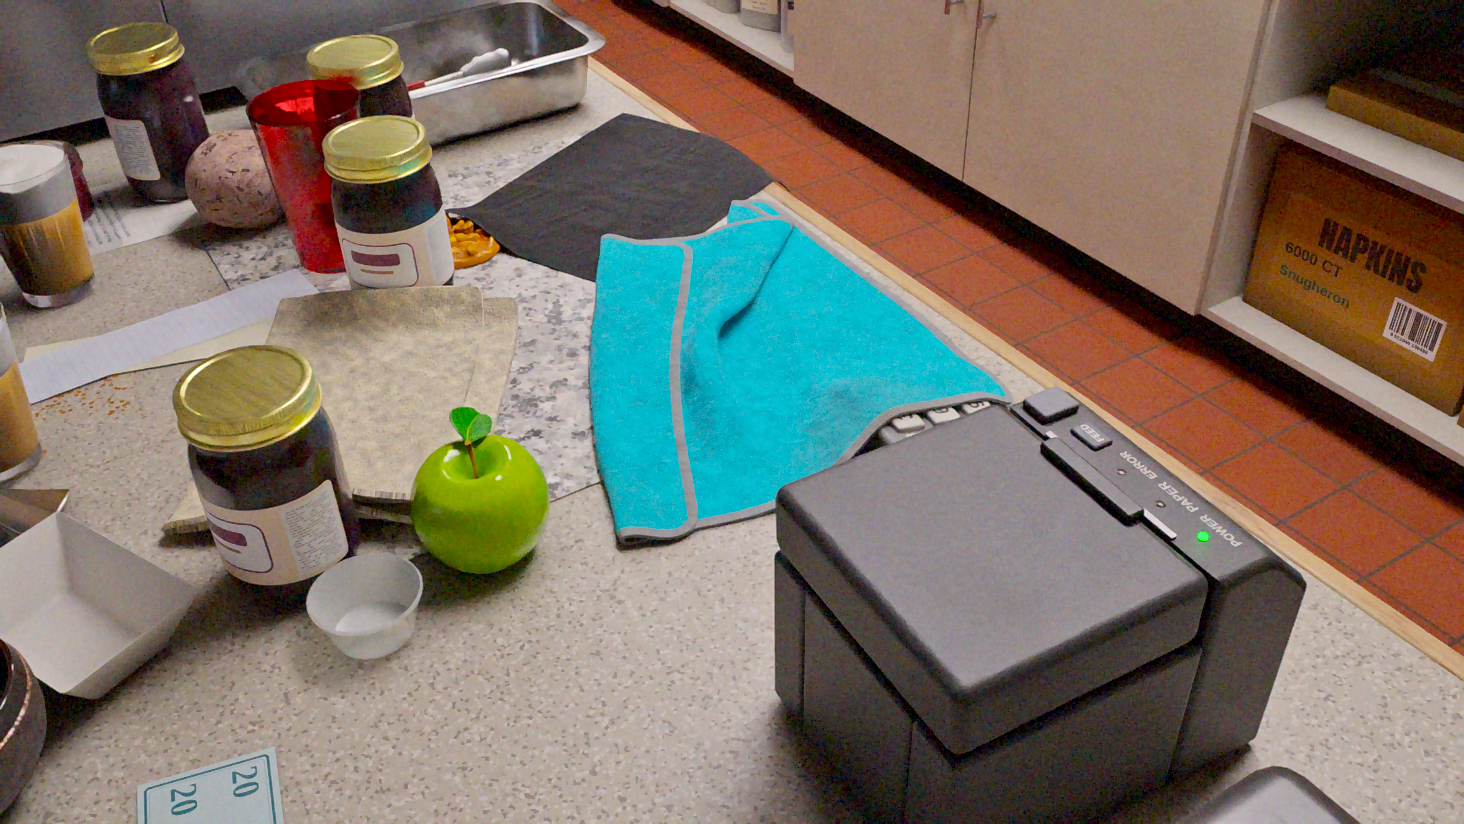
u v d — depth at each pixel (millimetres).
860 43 2961
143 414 898
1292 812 214
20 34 1156
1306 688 679
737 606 738
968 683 501
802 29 3141
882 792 591
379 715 683
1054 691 524
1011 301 2627
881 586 543
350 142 913
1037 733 536
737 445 843
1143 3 2234
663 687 692
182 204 1139
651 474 823
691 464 834
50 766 663
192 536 798
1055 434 625
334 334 953
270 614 744
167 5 1208
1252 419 2303
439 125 1194
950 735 513
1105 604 529
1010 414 631
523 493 732
